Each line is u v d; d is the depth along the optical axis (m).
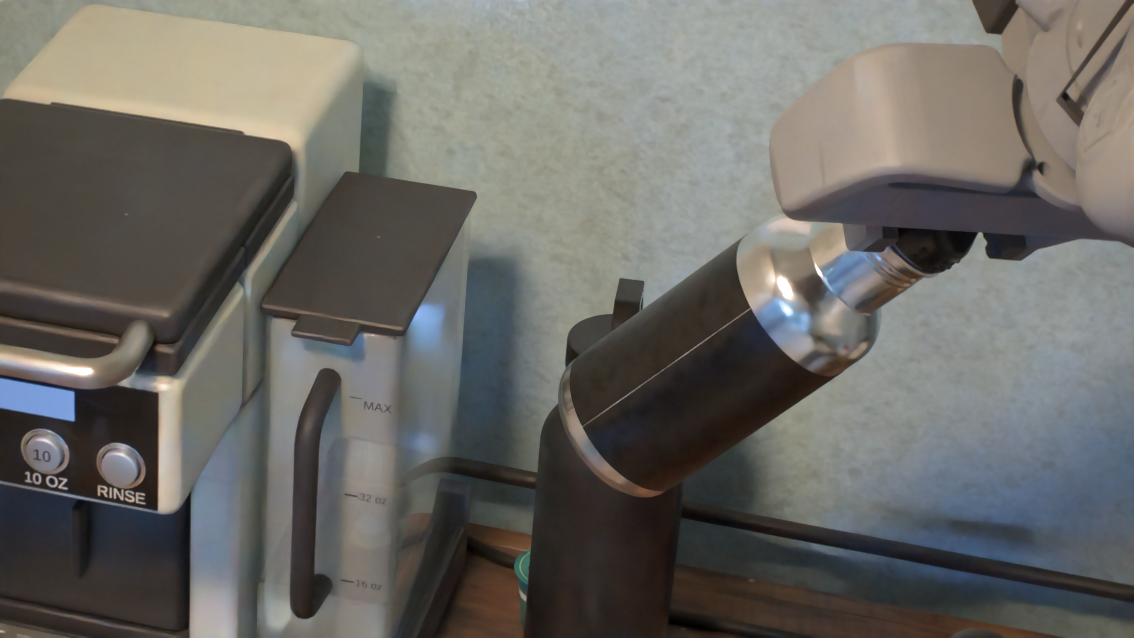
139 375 1.249
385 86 1.574
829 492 1.625
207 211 1.313
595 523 1.407
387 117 1.583
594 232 1.585
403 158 1.592
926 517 1.617
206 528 1.392
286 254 1.397
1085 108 1.005
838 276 1.170
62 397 1.256
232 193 1.330
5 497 1.411
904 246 1.152
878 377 1.584
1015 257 1.170
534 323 1.620
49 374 1.205
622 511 1.403
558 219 1.587
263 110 1.411
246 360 1.357
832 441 1.609
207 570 1.403
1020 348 1.555
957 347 1.564
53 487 1.281
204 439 1.300
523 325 1.623
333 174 1.468
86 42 1.468
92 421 1.260
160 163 1.352
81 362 1.205
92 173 1.338
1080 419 1.566
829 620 1.585
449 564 1.540
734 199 1.555
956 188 1.070
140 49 1.465
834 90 1.046
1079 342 1.544
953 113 1.037
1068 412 1.565
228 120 1.401
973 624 1.591
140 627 1.431
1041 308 1.541
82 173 1.337
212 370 1.295
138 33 1.482
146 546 1.407
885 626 1.584
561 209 1.583
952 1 1.473
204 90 1.427
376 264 1.395
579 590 1.428
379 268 1.392
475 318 1.628
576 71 1.543
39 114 1.390
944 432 1.590
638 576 1.426
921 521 1.619
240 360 1.342
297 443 1.336
